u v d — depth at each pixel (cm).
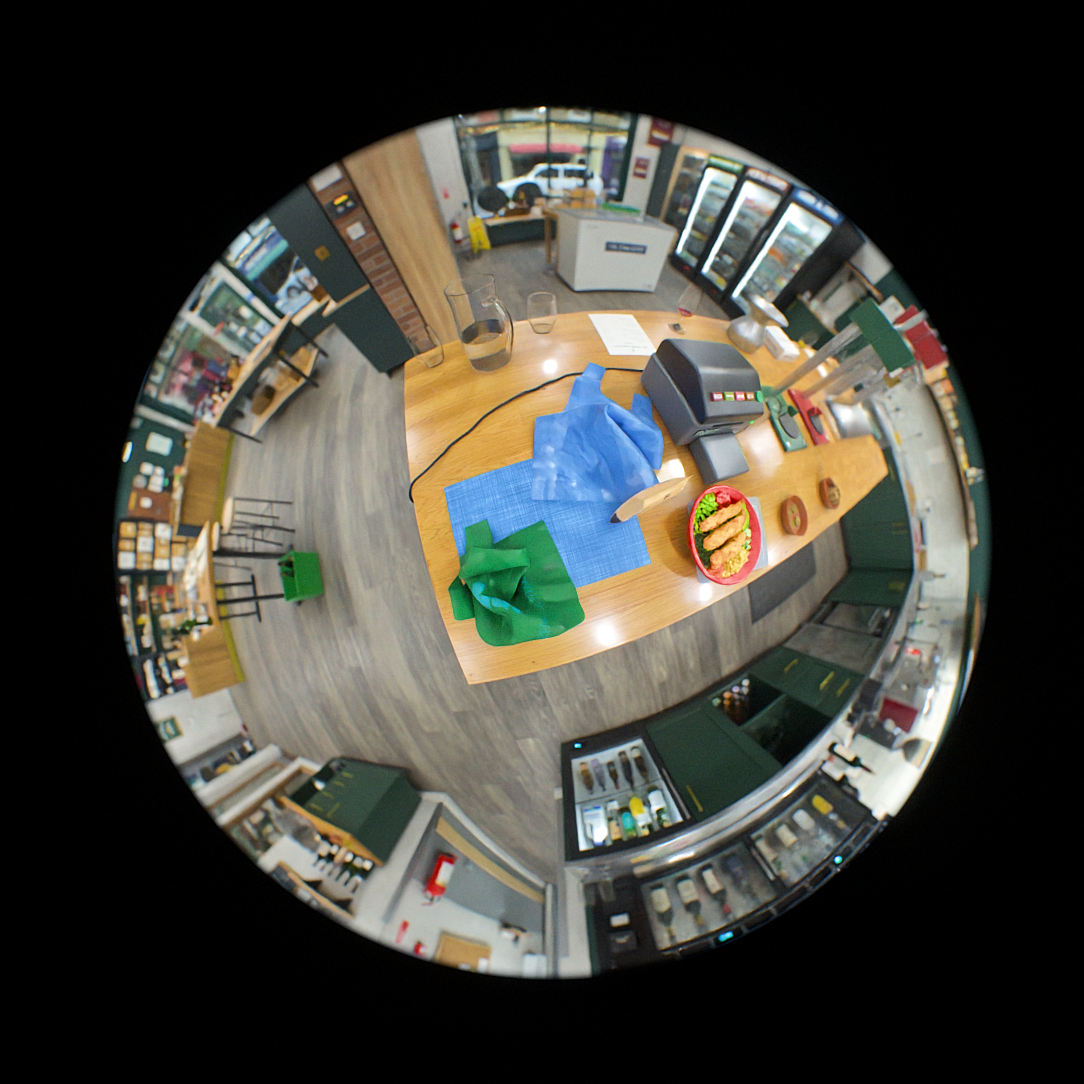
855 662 53.5
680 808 48.1
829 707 46.4
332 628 129.4
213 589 43.6
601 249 101.6
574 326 43.7
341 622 130.0
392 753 120.4
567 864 33.9
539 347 43.0
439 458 40.0
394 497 137.2
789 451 40.1
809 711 56.2
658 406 39.1
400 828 66.1
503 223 128.4
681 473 40.4
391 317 94.3
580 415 37.3
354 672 126.7
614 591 38.7
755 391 26.8
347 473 139.3
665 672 127.9
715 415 28.3
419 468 40.6
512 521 39.5
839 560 132.5
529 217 125.2
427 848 58.1
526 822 114.3
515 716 125.8
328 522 136.2
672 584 38.8
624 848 37.4
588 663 128.9
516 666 37.7
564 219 79.5
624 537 39.3
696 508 33.4
